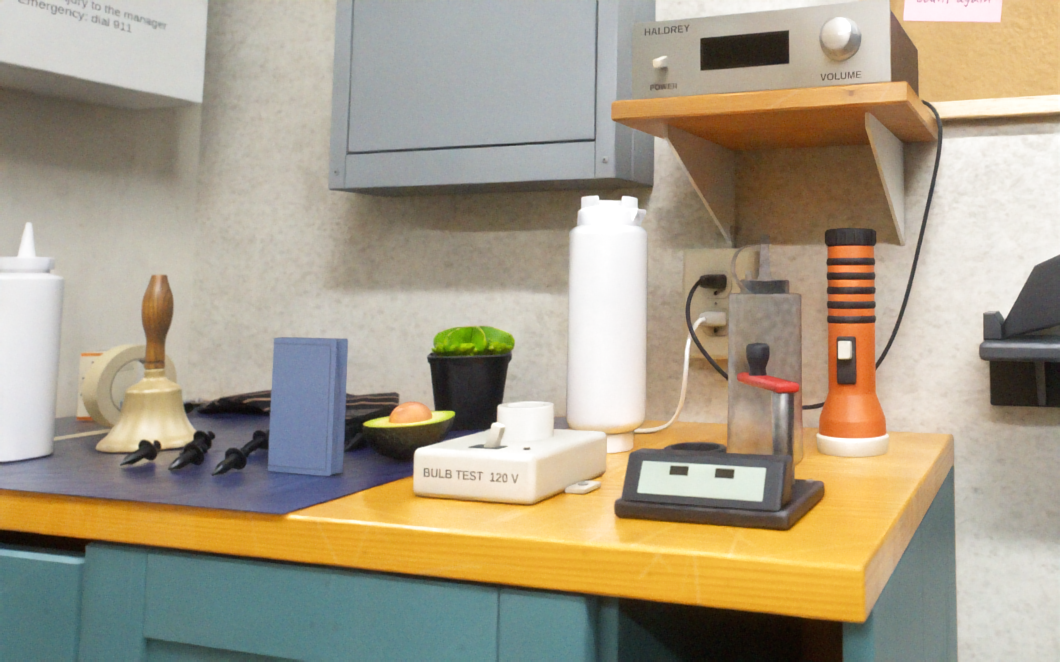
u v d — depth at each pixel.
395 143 1.025
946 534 0.829
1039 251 0.904
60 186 1.065
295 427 0.723
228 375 1.191
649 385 1.014
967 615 0.894
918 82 0.942
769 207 0.991
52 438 0.804
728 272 0.959
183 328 1.210
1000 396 0.895
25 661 0.659
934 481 0.762
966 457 0.907
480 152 0.990
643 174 1.005
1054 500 0.879
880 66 0.762
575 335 0.813
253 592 0.605
